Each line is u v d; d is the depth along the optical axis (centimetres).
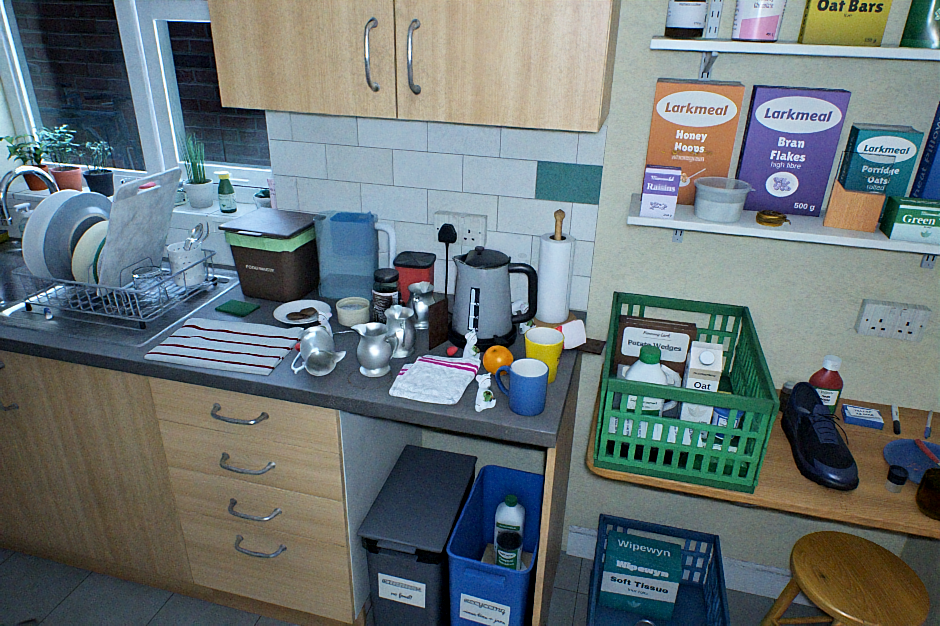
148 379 157.6
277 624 192.6
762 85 146.7
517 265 157.0
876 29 122.4
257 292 183.1
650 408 152.5
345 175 184.1
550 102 132.4
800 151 144.9
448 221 177.9
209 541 176.8
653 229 168.9
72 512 187.4
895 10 136.9
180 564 184.4
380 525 166.4
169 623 192.0
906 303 160.3
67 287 189.3
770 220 141.1
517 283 184.3
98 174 215.3
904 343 164.6
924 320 157.5
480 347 158.5
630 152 162.5
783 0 124.8
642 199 144.5
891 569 159.5
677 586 182.5
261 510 166.2
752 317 171.8
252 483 163.1
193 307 177.7
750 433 132.3
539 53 129.1
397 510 171.5
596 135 162.1
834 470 138.7
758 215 143.4
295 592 176.4
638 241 171.2
